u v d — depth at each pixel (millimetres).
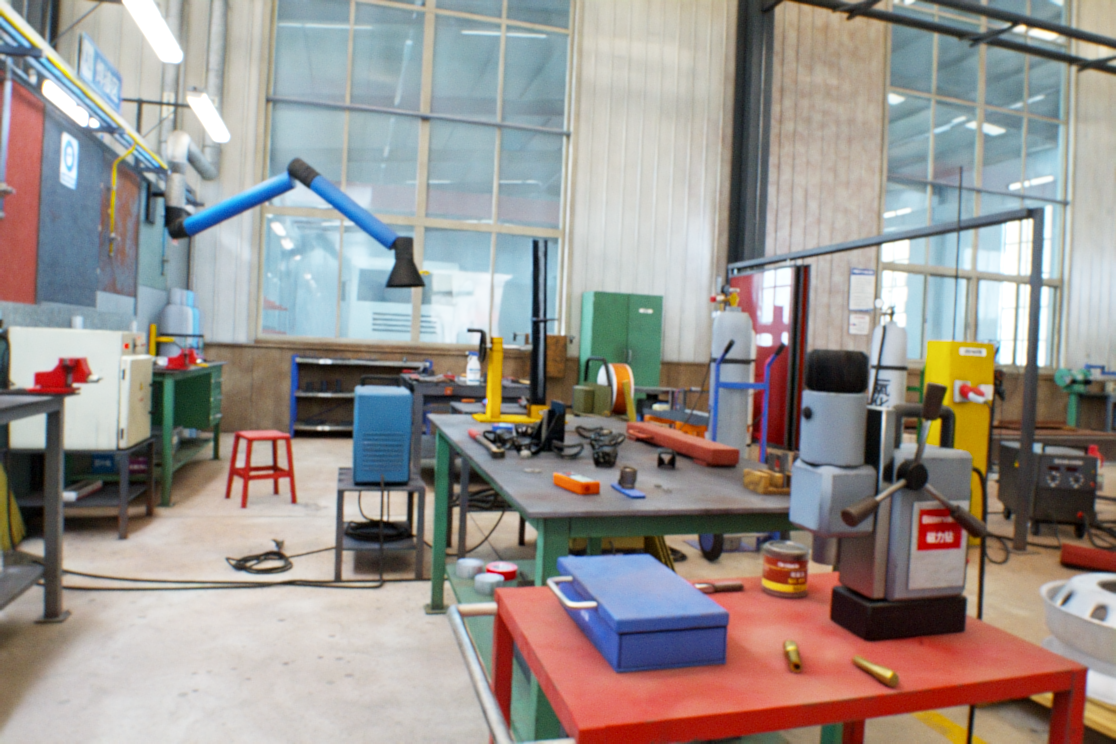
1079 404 11315
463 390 5466
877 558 1034
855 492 1015
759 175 9366
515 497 1450
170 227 6329
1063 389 11050
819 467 1025
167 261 6794
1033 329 4319
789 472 1654
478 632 2329
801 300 6689
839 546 1044
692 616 922
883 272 10586
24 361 3672
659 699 837
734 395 4127
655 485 1618
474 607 1175
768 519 1508
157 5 4165
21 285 3888
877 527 1033
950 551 1053
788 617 1122
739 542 4191
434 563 3004
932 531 1042
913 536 1034
